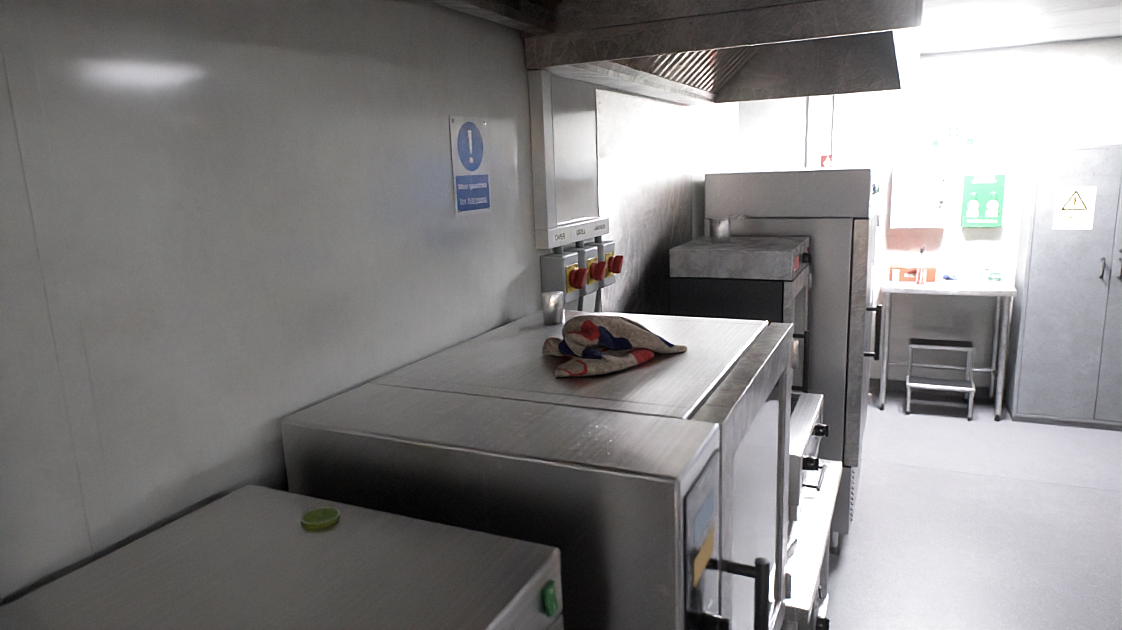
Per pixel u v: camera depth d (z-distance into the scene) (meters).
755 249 2.667
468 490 0.955
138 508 0.937
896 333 5.564
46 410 0.829
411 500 1.002
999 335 5.186
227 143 1.030
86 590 0.774
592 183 2.223
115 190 0.888
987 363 5.339
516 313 1.828
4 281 0.784
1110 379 4.631
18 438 0.804
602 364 1.230
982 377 5.371
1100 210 4.481
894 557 3.315
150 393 0.944
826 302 3.137
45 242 0.818
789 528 2.158
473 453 0.940
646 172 2.664
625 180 2.472
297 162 1.150
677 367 1.274
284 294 1.140
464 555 0.814
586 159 2.173
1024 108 4.940
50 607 0.745
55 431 0.839
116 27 0.879
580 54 1.725
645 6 1.622
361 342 1.308
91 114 0.858
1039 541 3.400
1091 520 3.572
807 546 2.054
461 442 0.962
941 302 5.390
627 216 2.507
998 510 3.709
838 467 2.568
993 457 4.353
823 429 2.439
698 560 0.908
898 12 1.431
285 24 1.114
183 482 0.994
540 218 1.877
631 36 1.665
